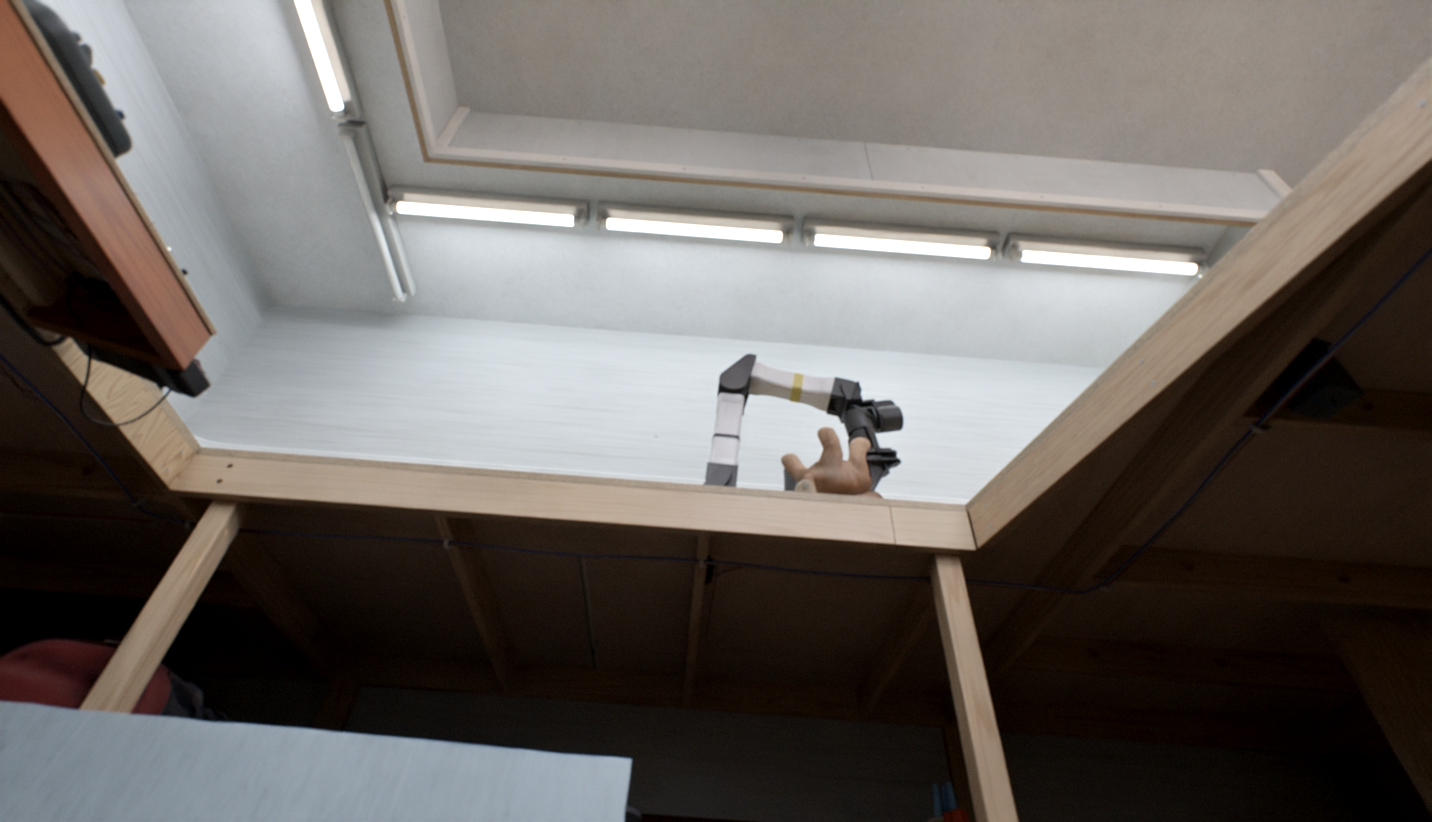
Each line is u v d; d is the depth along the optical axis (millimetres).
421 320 2567
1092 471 1069
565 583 1406
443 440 2193
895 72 1874
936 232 2184
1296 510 1113
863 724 1678
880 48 1832
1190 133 1953
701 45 1849
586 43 1860
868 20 1785
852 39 1820
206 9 1846
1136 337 2490
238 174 2197
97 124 693
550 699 1676
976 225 2197
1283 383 860
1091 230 2189
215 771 750
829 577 1337
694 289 2434
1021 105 1921
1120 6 1734
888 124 1978
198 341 839
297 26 1866
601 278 2420
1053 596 1236
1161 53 1807
